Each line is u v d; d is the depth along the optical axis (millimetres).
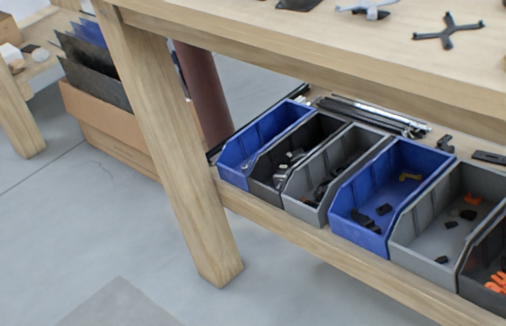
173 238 2043
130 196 2252
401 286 1358
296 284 1795
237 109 2524
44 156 2563
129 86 1534
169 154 1590
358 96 1001
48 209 2296
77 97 2356
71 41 2225
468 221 1406
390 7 931
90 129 2467
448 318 1301
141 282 1927
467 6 886
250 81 2662
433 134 1660
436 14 888
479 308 1240
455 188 1453
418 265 1308
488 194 1428
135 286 1920
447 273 1255
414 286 1326
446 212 1440
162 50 1493
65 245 2128
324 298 1738
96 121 2323
